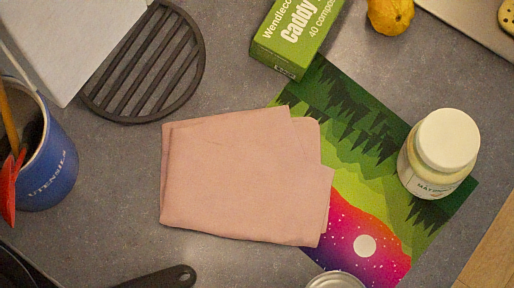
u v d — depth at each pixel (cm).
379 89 101.3
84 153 99.2
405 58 102.6
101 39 41.2
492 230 187.5
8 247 95.1
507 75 101.8
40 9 33.9
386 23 98.3
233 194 95.6
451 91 101.2
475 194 97.1
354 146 99.0
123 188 97.8
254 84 101.7
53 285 93.7
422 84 101.5
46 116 83.6
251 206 95.0
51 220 96.7
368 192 97.3
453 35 103.5
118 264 95.0
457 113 86.6
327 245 95.4
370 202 96.9
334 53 102.9
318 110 100.5
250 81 101.8
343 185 97.5
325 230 94.6
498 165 98.2
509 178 97.7
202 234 96.1
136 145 99.5
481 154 98.7
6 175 69.3
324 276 83.8
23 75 40.5
